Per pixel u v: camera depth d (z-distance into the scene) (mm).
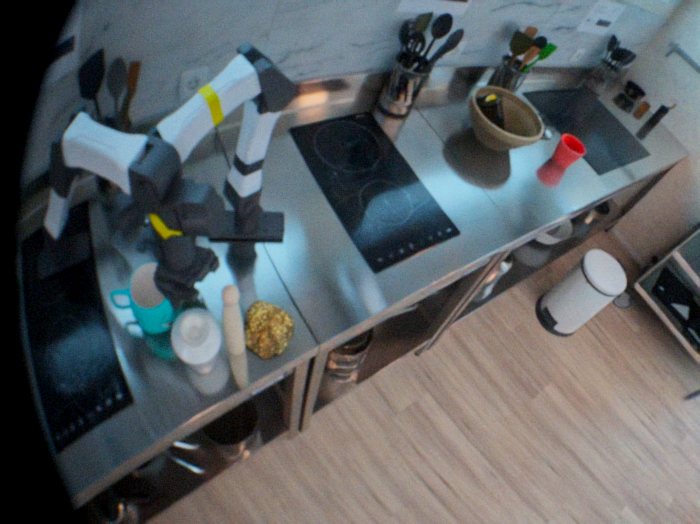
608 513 1872
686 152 2714
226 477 1017
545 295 2440
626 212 3096
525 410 1988
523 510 1660
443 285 1210
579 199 1639
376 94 1305
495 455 1758
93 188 512
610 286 2167
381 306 923
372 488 1362
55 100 276
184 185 401
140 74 518
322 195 980
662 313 2630
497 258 1386
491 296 2005
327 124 1107
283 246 840
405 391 1695
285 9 770
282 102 590
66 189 264
